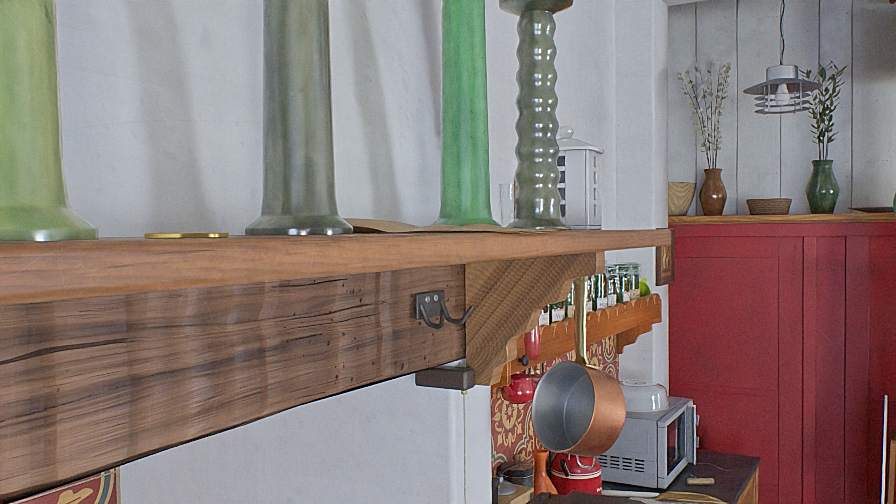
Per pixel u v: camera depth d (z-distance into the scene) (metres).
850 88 3.941
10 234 0.304
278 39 0.572
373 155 0.865
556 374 1.090
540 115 0.953
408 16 0.971
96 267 0.304
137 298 0.554
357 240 0.452
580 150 1.042
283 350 0.680
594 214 1.088
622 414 1.023
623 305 2.909
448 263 0.545
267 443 1.110
